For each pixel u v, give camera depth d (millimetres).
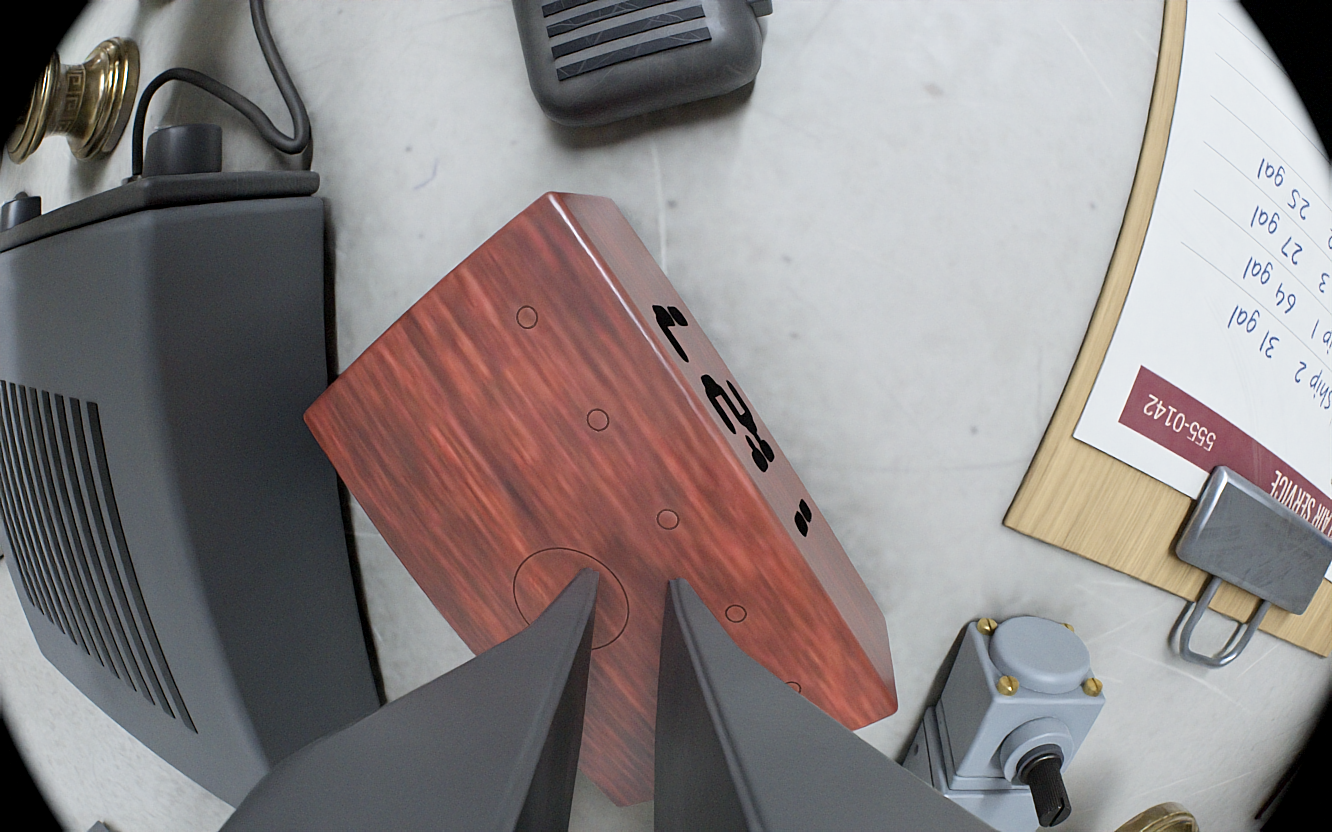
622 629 157
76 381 127
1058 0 125
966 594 185
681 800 69
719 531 143
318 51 169
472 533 157
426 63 166
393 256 187
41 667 267
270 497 169
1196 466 151
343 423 155
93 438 130
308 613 190
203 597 140
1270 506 140
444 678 61
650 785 174
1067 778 200
